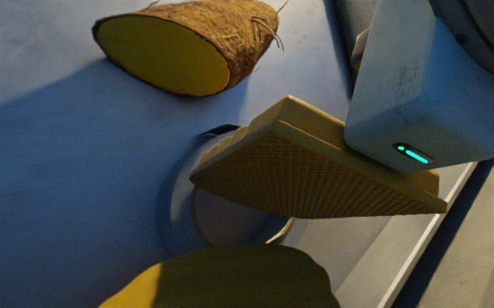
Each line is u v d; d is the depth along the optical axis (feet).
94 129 0.815
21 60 0.785
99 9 0.879
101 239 0.785
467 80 0.362
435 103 0.329
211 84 0.873
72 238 0.763
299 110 0.429
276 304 0.474
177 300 0.469
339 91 1.341
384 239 1.253
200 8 0.825
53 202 0.759
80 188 0.782
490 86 0.387
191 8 0.817
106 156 0.817
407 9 0.444
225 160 0.531
